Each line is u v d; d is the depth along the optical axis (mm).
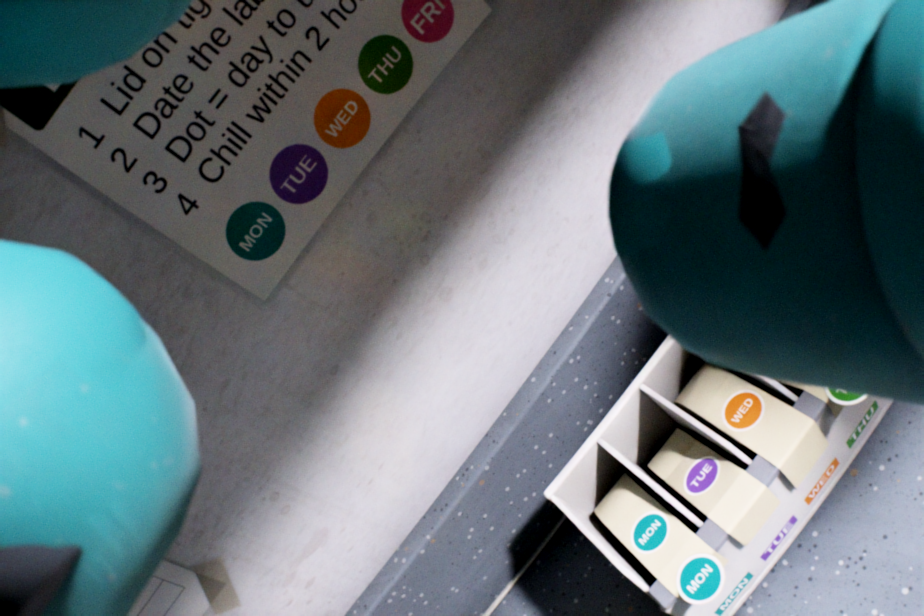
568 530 446
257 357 332
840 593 301
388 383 377
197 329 312
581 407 427
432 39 321
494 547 430
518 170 374
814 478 313
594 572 413
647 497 328
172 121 274
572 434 431
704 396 335
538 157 378
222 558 358
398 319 366
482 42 338
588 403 429
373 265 348
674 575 288
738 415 312
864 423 320
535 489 431
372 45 307
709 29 414
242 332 324
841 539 316
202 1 263
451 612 432
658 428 382
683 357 369
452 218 363
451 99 340
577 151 391
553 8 352
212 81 277
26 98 240
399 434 392
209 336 316
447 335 386
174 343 308
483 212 372
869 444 333
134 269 287
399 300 363
